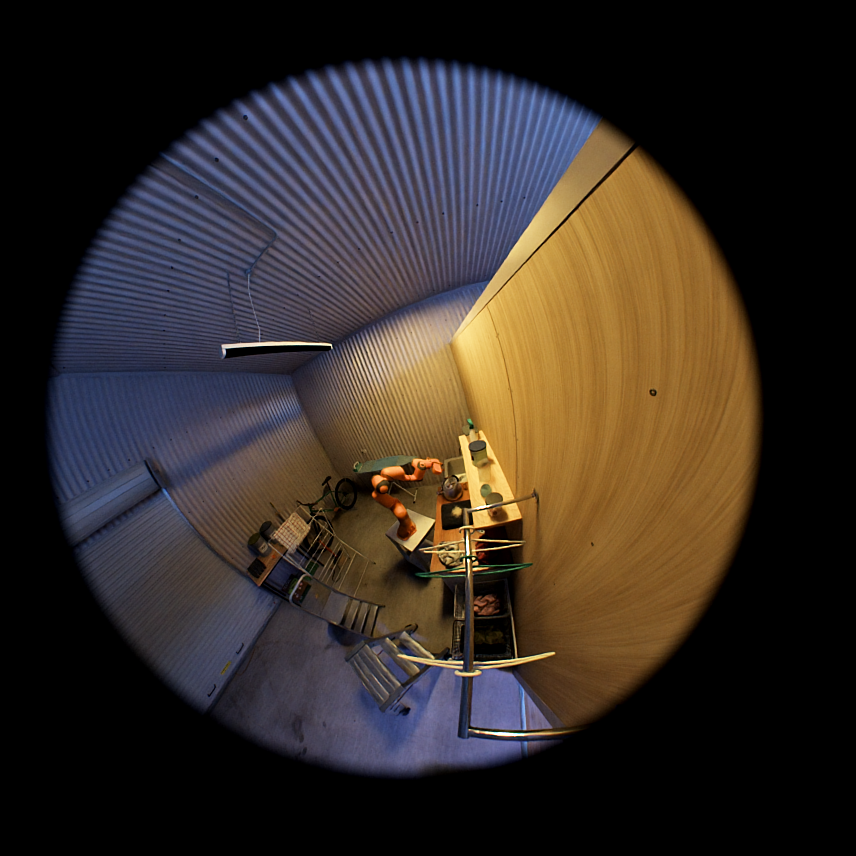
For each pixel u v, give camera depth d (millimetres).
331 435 3158
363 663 335
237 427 1696
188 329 631
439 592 1151
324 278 1088
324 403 2937
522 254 153
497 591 798
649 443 55
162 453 638
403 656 167
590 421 153
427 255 1118
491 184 364
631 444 80
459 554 874
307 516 2393
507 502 432
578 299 106
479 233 841
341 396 2794
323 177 266
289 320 1430
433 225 769
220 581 672
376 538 2194
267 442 2153
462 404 2352
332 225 605
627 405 82
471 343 842
